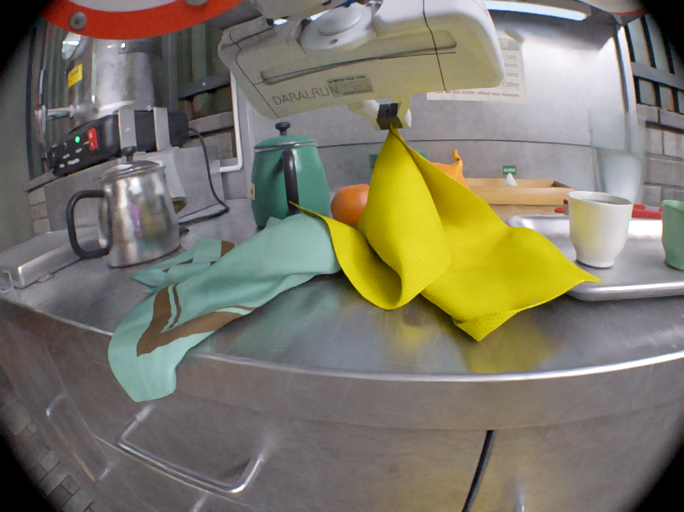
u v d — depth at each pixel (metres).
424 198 0.270
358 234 0.304
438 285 0.219
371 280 0.265
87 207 0.531
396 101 0.250
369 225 0.278
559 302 0.203
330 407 0.176
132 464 0.327
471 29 0.159
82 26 0.051
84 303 0.265
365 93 0.238
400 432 0.189
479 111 0.623
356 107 0.265
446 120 0.646
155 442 0.276
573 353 0.150
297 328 0.212
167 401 0.239
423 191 0.274
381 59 0.205
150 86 0.575
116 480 0.393
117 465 0.354
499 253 0.271
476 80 0.202
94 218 0.533
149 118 0.573
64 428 0.393
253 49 0.214
